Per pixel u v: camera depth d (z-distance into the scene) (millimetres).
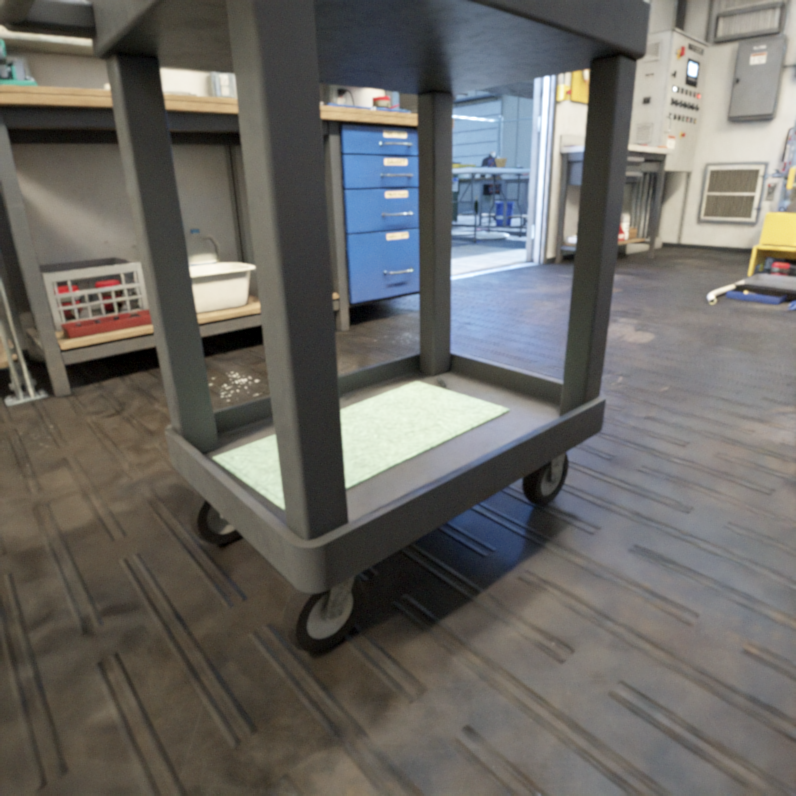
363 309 2783
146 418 1493
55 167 1970
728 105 4600
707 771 545
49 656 711
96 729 609
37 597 821
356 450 877
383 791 541
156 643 733
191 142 2213
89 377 1853
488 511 1023
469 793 537
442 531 967
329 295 516
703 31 4575
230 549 931
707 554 880
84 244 2109
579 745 581
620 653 698
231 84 2259
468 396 1101
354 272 2296
